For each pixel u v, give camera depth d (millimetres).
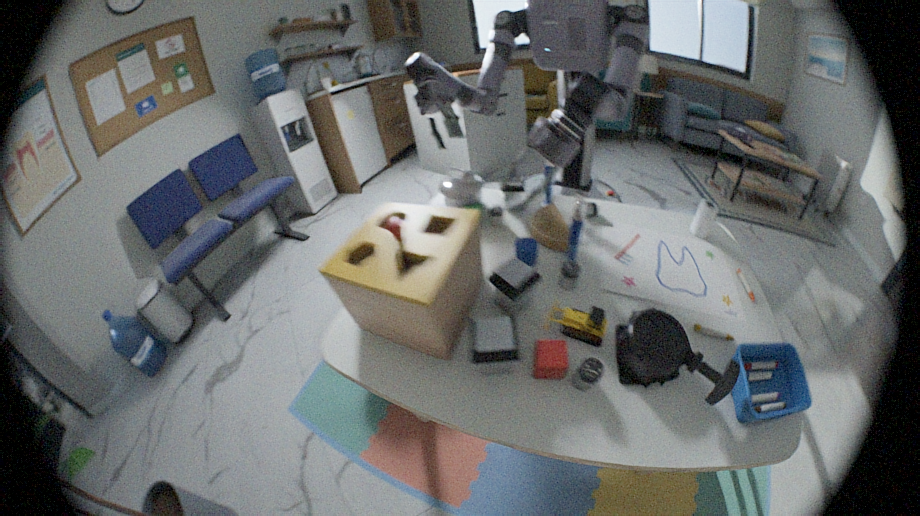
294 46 1604
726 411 162
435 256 288
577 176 1059
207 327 1087
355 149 1968
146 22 473
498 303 376
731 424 146
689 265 353
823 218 733
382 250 313
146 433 507
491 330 272
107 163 588
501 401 269
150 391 706
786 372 136
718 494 244
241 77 1297
